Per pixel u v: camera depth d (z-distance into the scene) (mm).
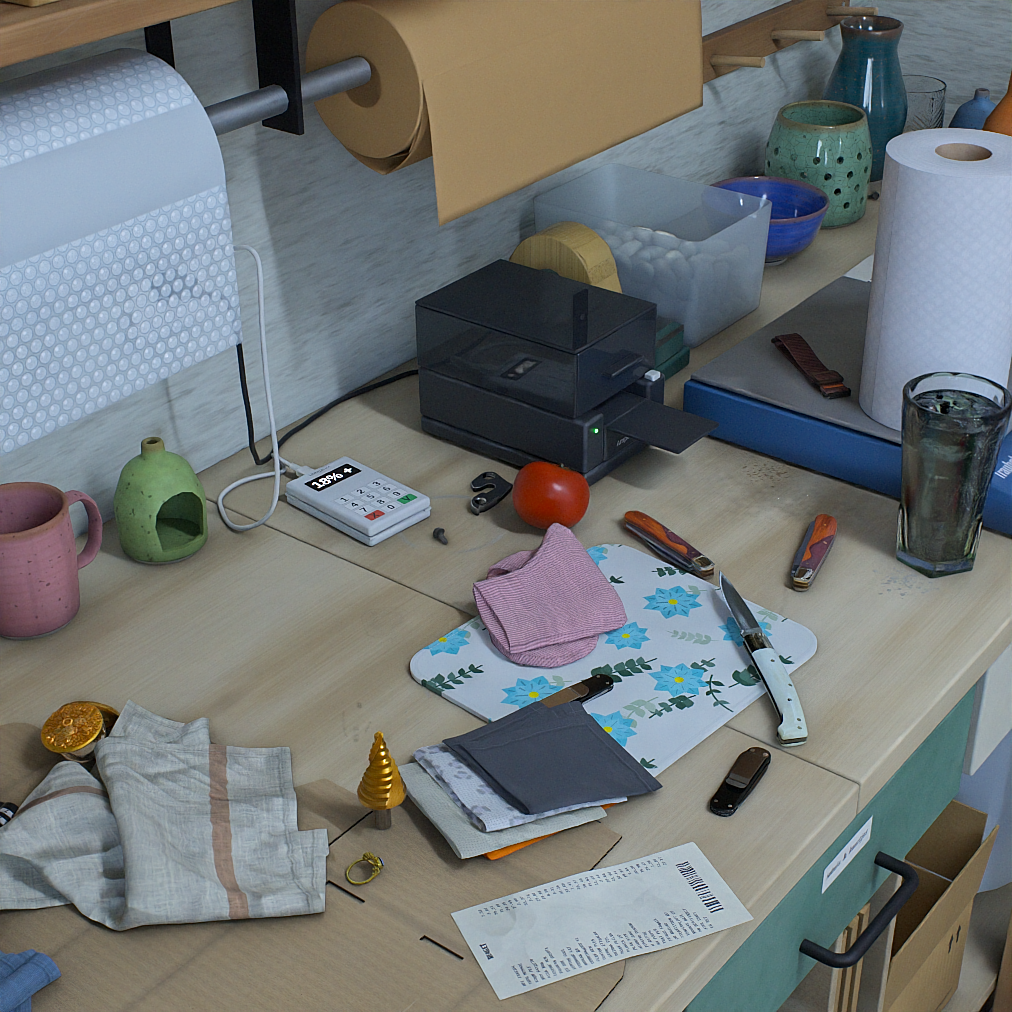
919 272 1373
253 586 1354
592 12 1455
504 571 1334
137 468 1358
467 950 1005
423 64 1302
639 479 1498
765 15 2056
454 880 1056
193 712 1212
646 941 1011
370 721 1201
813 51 2210
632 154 1938
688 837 1093
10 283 1035
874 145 2102
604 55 1475
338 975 988
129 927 1016
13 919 1030
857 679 1238
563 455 1470
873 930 1162
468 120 1350
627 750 1163
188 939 1014
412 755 1151
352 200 1578
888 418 1450
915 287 1381
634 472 1509
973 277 1362
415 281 1691
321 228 1556
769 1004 1139
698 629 1288
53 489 1296
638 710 1201
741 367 1559
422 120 1320
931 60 2281
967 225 1340
